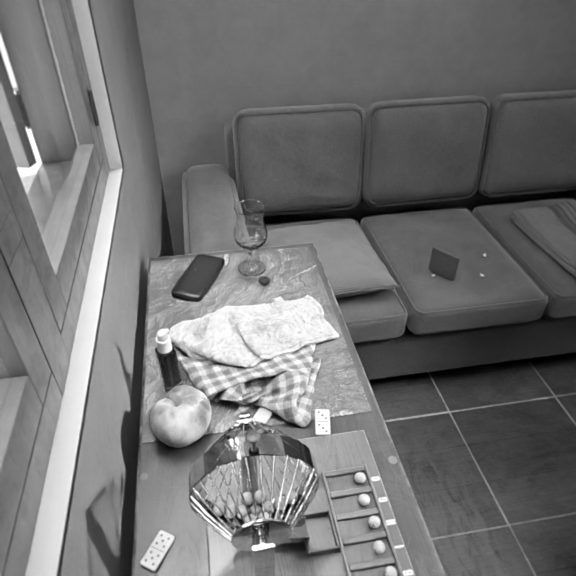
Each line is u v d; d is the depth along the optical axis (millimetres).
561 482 1608
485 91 2089
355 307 1614
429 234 1930
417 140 1884
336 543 643
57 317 616
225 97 1927
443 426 1774
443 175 1972
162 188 2071
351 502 697
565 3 1922
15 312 488
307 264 1155
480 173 2025
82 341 679
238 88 1914
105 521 623
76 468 542
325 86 1965
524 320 1708
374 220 2039
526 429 1764
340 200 1948
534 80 2095
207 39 1791
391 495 722
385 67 1958
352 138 1845
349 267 1585
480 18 1904
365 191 1979
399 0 1817
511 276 1745
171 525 688
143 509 705
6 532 420
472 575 1392
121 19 1313
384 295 1665
